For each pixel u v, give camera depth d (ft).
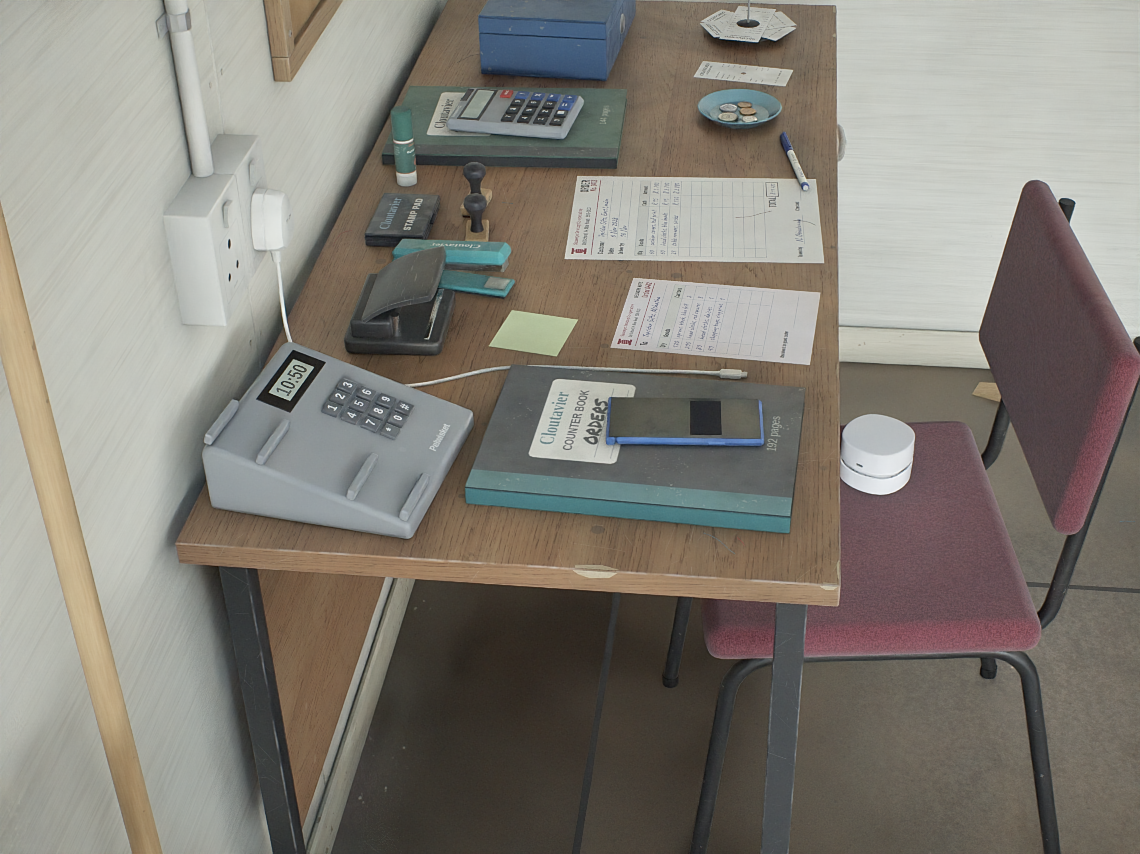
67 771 4.447
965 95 9.172
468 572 4.936
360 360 5.817
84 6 4.294
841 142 7.927
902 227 9.679
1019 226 6.451
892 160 9.448
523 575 4.915
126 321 4.692
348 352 5.861
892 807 7.315
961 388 9.952
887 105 9.263
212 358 5.433
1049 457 5.917
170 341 5.044
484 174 6.599
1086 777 7.427
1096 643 8.130
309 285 6.247
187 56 4.898
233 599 5.238
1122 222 9.484
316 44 6.434
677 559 4.899
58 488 3.692
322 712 6.209
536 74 7.746
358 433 5.214
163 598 5.101
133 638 4.872
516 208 6.704
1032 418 6.122
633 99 7.528
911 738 7.648
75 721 4.483
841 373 10.114
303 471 5.022
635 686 7.969
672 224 6.562
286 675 5.705
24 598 4.131
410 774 7.545
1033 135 9.254
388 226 6.491
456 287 6.165
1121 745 7.578
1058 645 8.125
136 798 4.257
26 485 4.109
